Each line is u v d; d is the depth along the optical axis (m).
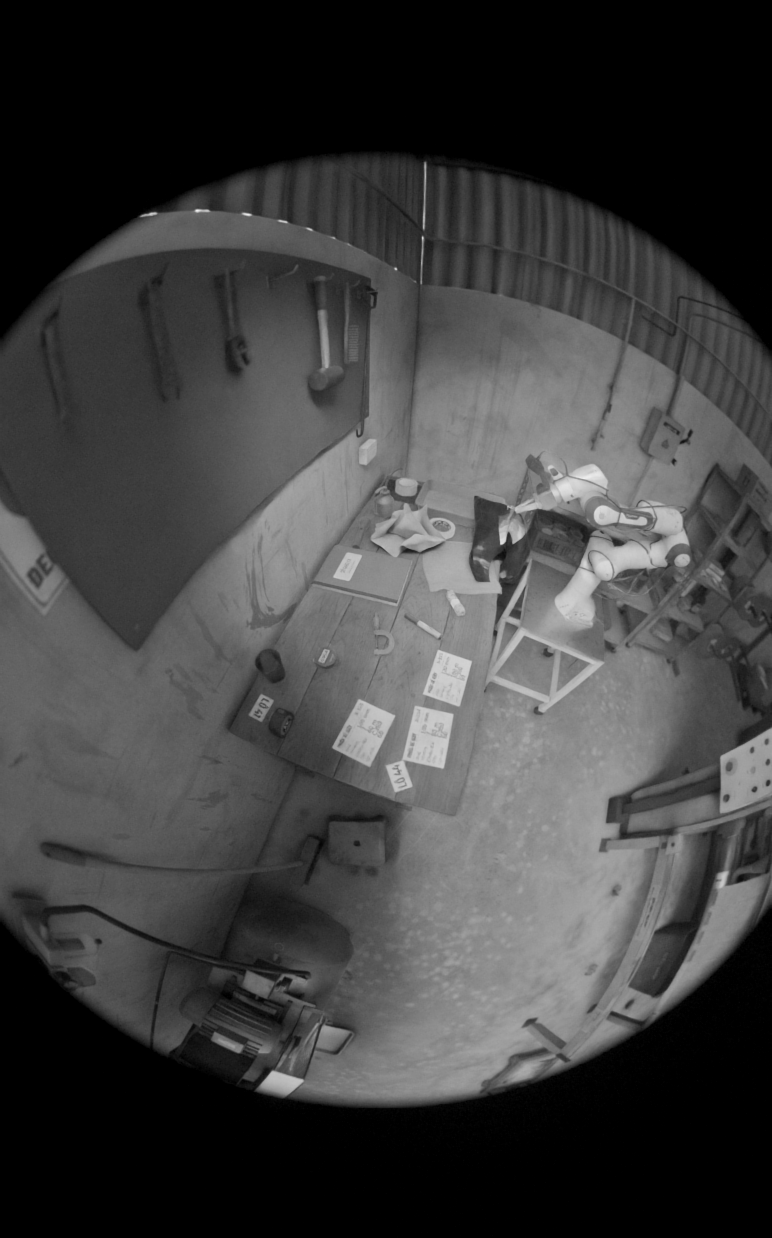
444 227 0.433
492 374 1.198
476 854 1.180
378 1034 0.455
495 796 1.355
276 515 0.707
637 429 1.034
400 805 1.336
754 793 0.289
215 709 0.669
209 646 0.600
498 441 1.535
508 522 0.956
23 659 0.180
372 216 0.254
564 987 0.522
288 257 0.231
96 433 0.189
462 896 1.049
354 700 0.781
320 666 0.823
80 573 0.246
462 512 1.277
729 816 0.397
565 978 0.575
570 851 1.125
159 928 0.384
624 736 1.490
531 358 1.025
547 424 1.314
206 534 0.471
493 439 1.537
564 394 1.116
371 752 0.703
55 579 0.217
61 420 0.117
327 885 1.086
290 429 0.583
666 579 1.673
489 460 1.663
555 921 0.877
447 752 0.705
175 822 0.536
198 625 0.549
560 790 1.343
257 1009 0.274
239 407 0.409
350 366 0.687
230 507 0.507
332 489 0.965
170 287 0.124
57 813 0.205
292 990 0.401
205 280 0.159
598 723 1.558
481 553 1.055
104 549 0.275
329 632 0.899
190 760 0.591
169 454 0.322
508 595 1.961
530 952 0.776
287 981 0.372
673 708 1.565
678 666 1.724
